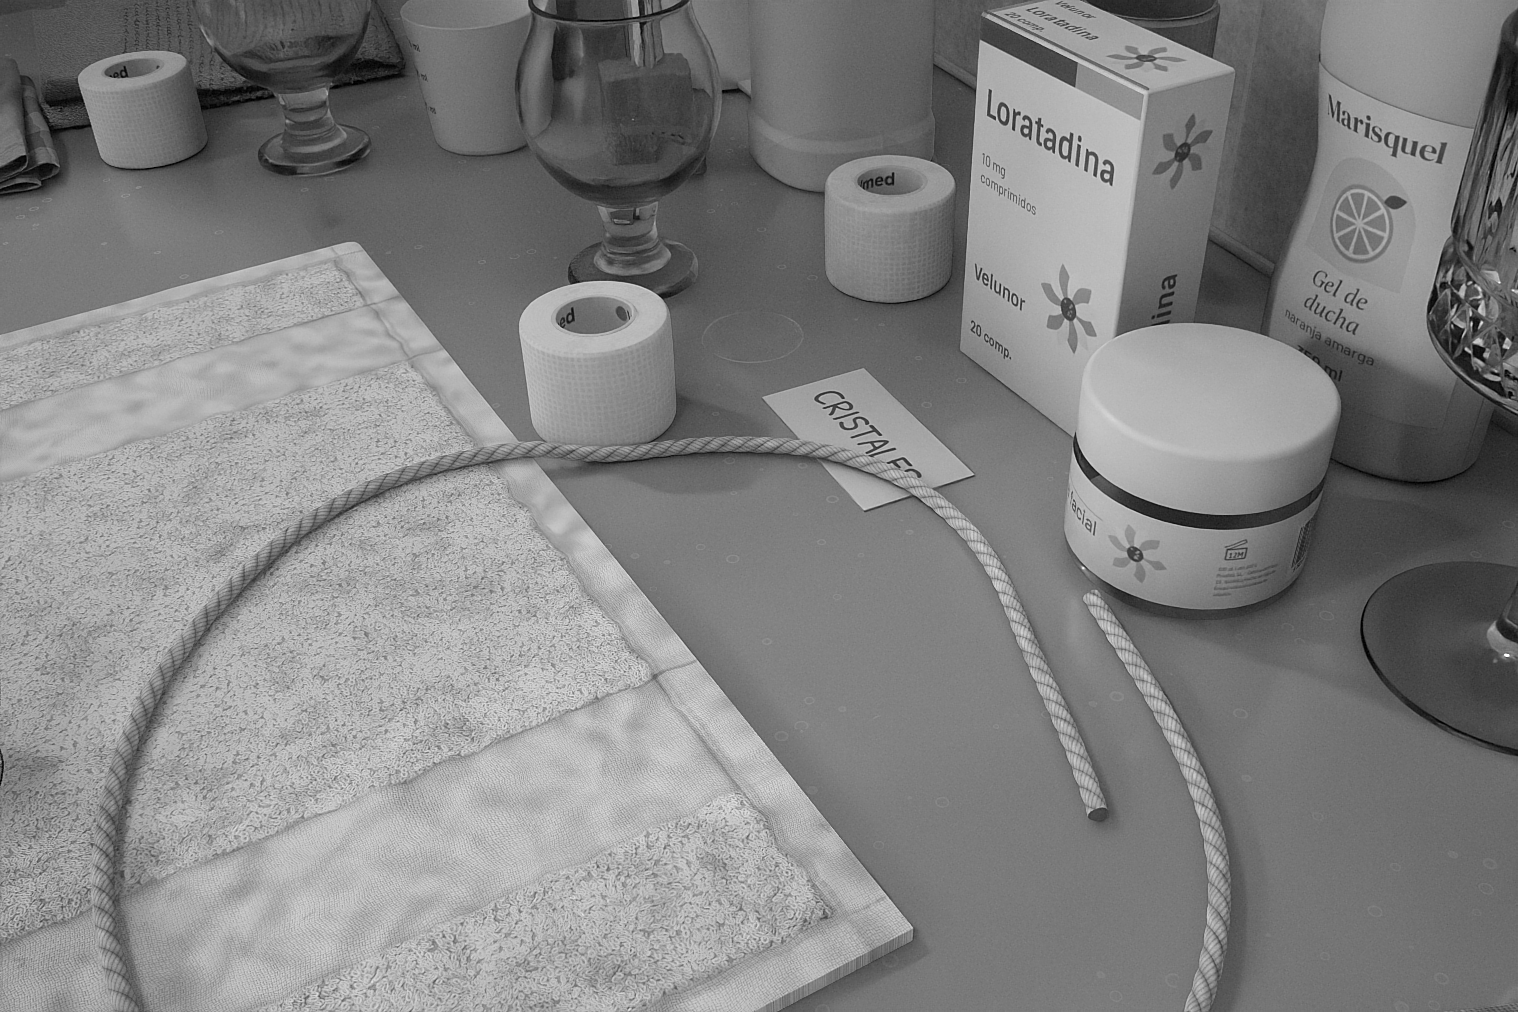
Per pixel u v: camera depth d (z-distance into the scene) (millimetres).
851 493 417
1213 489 345
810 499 416
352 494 409
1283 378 364
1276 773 331
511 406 458
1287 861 311
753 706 352
